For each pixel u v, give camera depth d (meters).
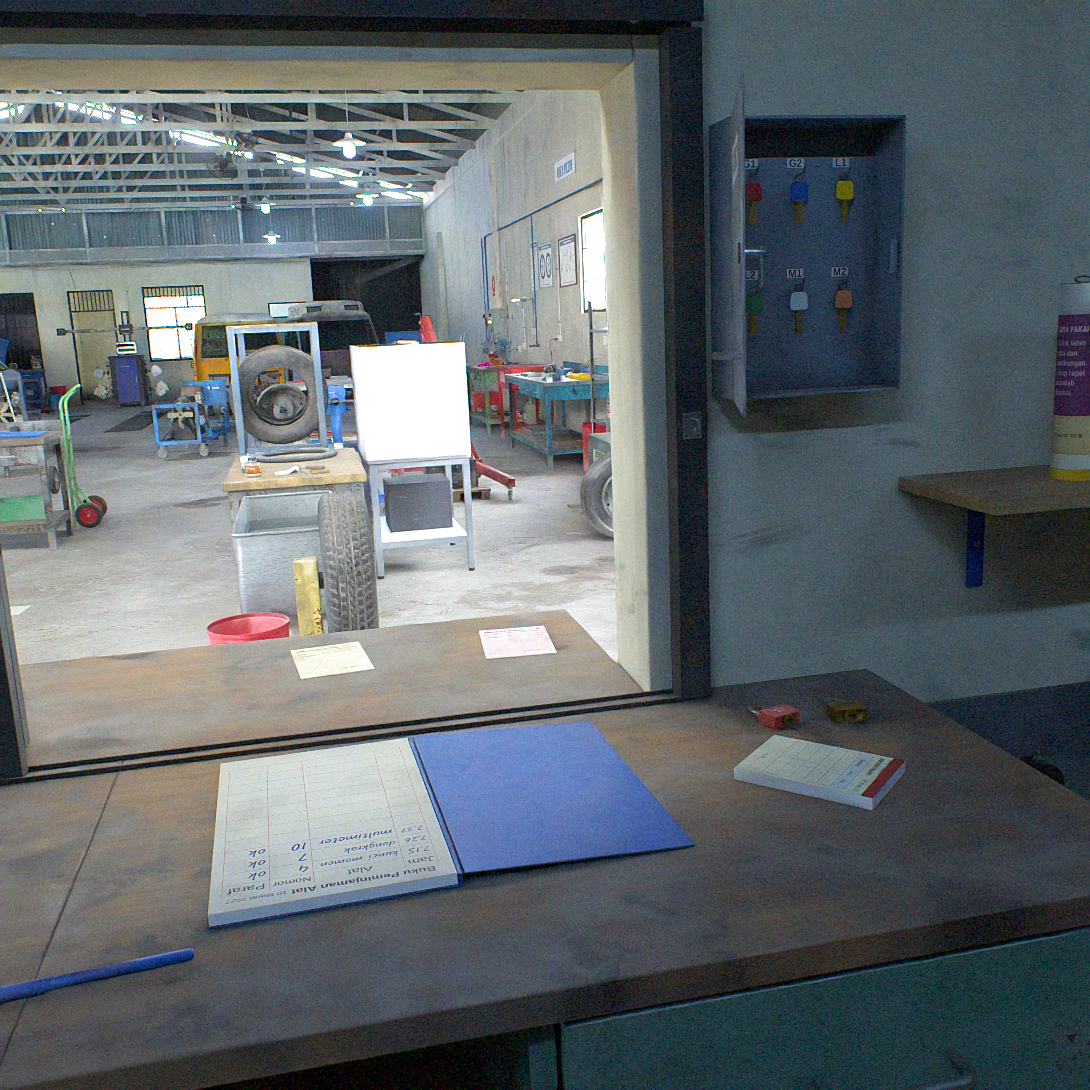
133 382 22.411
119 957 0.862
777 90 1.293
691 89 1.231
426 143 16.986
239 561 4.153
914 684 1.492
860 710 1.278
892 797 1.080
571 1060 0.813
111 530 8.356
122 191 22.964
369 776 1.155
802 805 1.072
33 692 1.520
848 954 0.849
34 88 1.242
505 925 0.883
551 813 1.061
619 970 0.815
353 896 0.924
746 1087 0.854
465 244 18.953
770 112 1.296
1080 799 1.058
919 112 1.337
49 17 1.106
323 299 27.096
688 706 1.354
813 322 1.352
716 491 1.373
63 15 1.109
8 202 22.526
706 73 1.270
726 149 1.234
